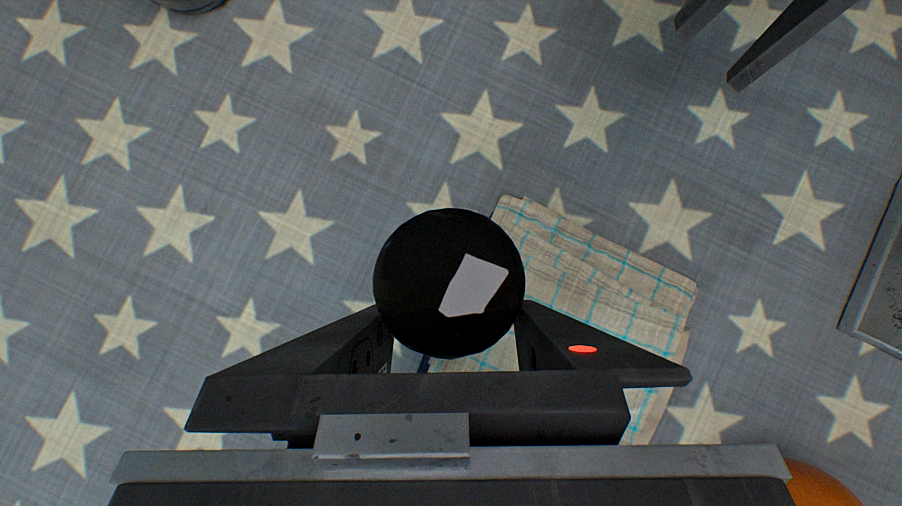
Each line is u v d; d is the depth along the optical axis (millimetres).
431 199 302
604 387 71
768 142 304
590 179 302
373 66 307
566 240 294
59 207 301
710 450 68
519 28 309
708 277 299
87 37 308
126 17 309
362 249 300
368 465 67
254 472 69
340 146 304
